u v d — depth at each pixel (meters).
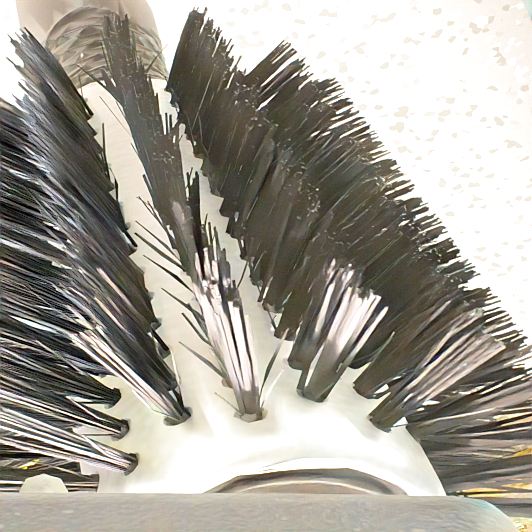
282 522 0.072
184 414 0.149
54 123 0.186
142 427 0.151
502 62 0.403
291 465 0.143
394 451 0.148
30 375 0.155
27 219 0.186
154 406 0.153
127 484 0.147
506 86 0.408
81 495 0.075
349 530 0.071
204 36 0.211
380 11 0.385
